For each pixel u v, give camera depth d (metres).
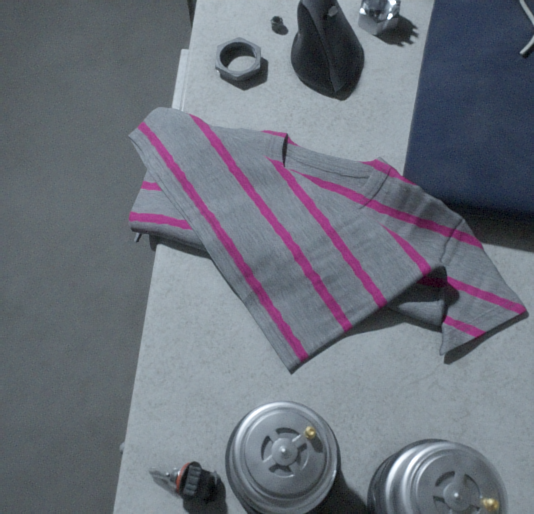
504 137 0.651
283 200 0.646
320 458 0.448
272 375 0.592
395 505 0.462
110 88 1.816
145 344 0.605
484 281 0.624
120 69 1.844
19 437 1.423
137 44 1.881
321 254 0.618
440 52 0.715
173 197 0.653
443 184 0.631
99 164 1.713
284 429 0.459
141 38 1.890
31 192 1.679
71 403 1.453
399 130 0.703
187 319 0.615
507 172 0.632
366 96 0.722
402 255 0.610
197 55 0.747
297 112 0.713
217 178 0.660
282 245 0.622
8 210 1.657
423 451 0.456
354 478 0.555
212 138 0.671
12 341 1.513
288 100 0.720
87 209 1.657
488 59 0.694
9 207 1.661
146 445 0.567
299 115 0.712
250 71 0.720
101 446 1.414
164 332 0.610
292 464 0.446
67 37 1.893
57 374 1.481
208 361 0.598
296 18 0.770
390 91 0.725
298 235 0.626
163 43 1.882
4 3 1.949
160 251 0.645
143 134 0.709
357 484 0.553
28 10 1.937
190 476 0.526
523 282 0.629
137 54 1.866
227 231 0.631
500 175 0.630
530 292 0.625
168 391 0.587
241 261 0.620
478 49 0.702
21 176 1.699
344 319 0.606
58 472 1.392
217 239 0.627
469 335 0.601
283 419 0.459
